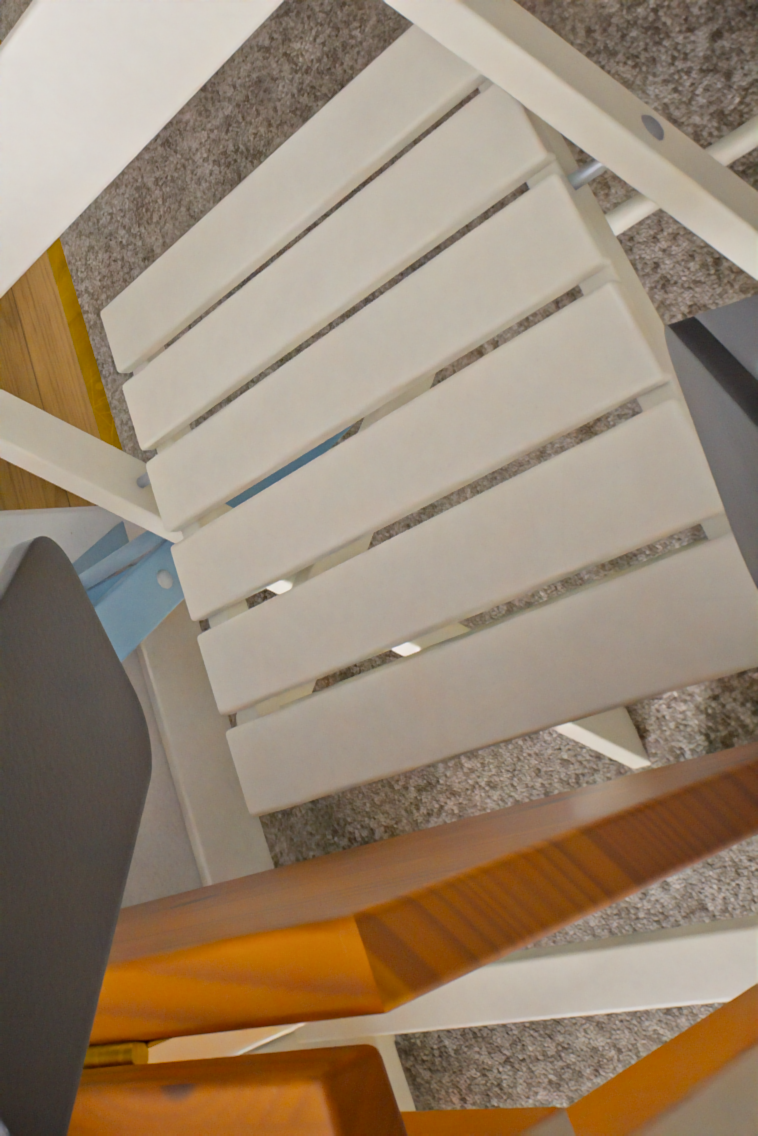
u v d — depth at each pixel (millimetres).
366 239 585
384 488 567
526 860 281
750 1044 368
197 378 684
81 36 479
